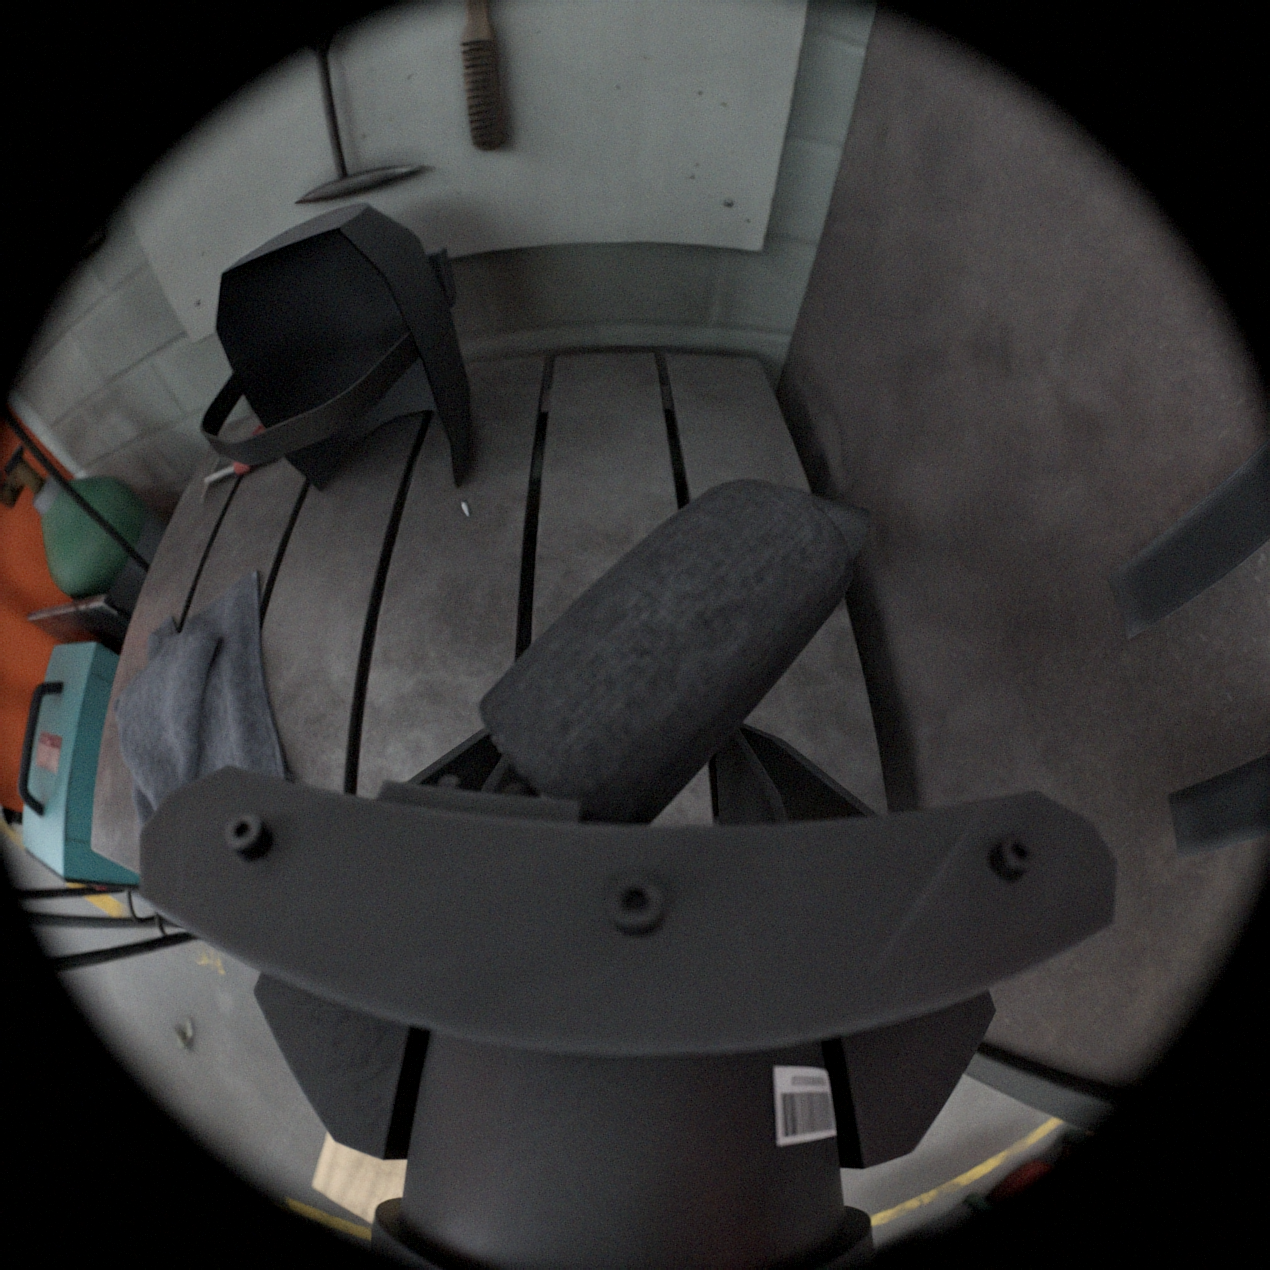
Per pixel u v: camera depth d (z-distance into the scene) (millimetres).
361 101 184
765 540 56
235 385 265
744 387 512
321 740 317
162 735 269
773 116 254
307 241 236
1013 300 184
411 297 249
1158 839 116
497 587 381
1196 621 107
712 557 55
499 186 323
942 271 240
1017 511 233
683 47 186
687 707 52
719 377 518
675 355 536
